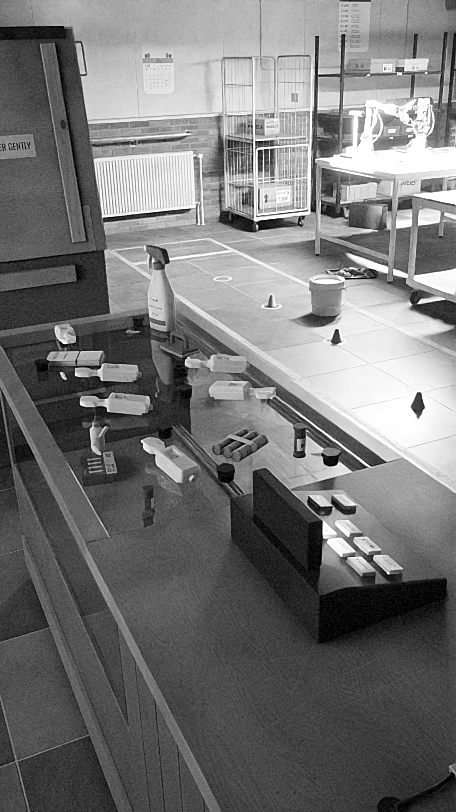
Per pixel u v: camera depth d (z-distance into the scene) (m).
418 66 8.422
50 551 2.121
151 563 1.291
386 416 3.991
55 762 2.077
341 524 1.258
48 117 3.207
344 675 1.047
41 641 2.511
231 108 8.528
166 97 8.184
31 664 2.416
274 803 0.871
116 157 7.957
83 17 7.556
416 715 0.981
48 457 1.645
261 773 0.908
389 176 5.960
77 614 1.879
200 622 1.153
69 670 2.154
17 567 2.882
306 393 1.920
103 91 7.893
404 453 3.617
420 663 1.064
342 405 4.130
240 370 2.049
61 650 2.239
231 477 1.526
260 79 8.544
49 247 3.292
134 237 8.144
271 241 7.800
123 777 1.726
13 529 3.117
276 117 8.633
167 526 1.391
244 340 5.109
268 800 0.875
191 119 8.236
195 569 1.273
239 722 0.978
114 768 1.791
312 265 6.874
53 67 3.166
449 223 8.381
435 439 3.741
